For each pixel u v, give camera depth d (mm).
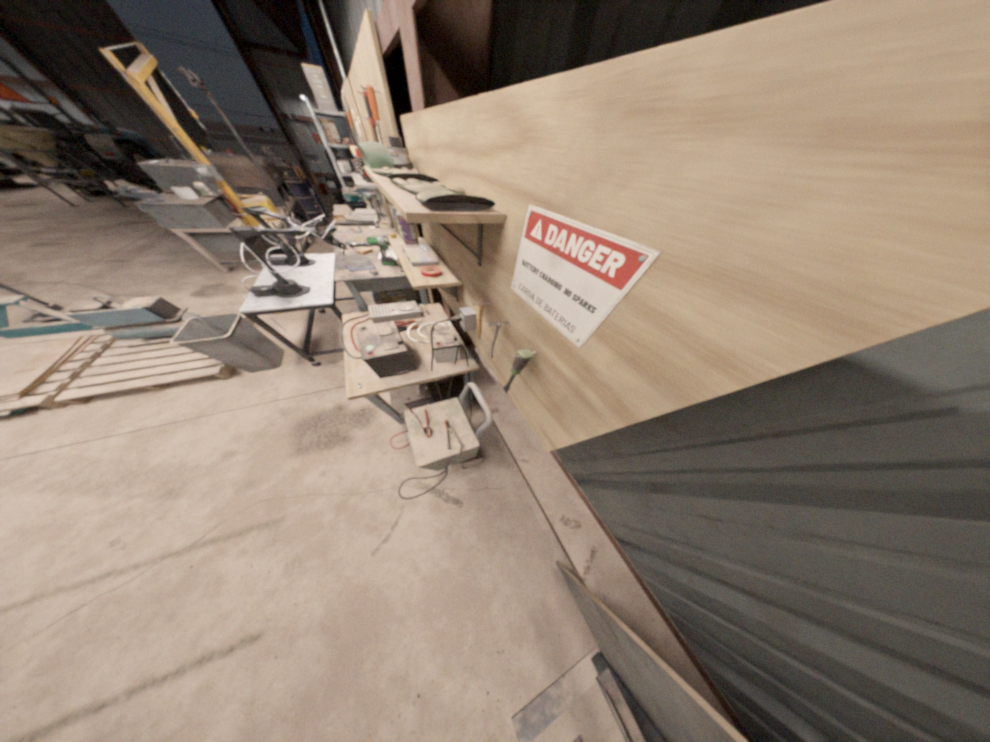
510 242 404
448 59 567
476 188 447
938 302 100
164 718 711
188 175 2445
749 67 122
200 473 1210
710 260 165
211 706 732
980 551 215
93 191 4688
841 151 108
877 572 280
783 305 141
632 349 253
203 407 1487
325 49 2607
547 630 912
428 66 565
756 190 135
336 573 978
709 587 548
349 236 1931
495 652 860
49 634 805
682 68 144
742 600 484
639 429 551
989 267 89
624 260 223
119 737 684
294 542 1040
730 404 358
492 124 333
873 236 108
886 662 318
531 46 447
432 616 913
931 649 263
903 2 87
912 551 251
